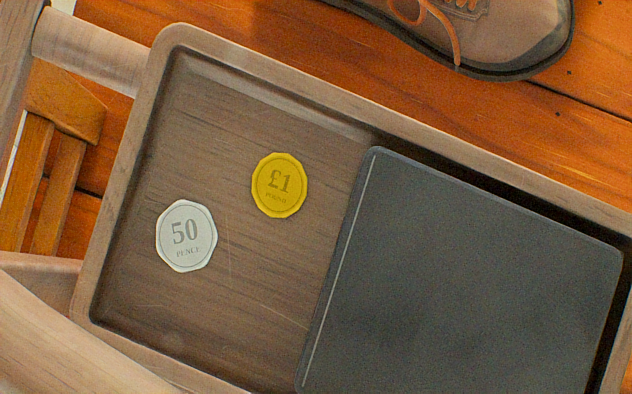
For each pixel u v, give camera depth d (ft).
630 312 2.077
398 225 2.071
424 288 2.069
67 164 4.965
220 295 2.133
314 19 5.140
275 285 2.134
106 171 5.123
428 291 2.069
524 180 2.083
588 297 2.068
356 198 2.073
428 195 2.073
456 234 2.071
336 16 5.141
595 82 5.136
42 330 1.651
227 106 2.142
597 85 5.136
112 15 5.140
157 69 2.087
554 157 5.126
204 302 2.133
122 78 2.427
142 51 2.435
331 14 5.141
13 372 1.628
